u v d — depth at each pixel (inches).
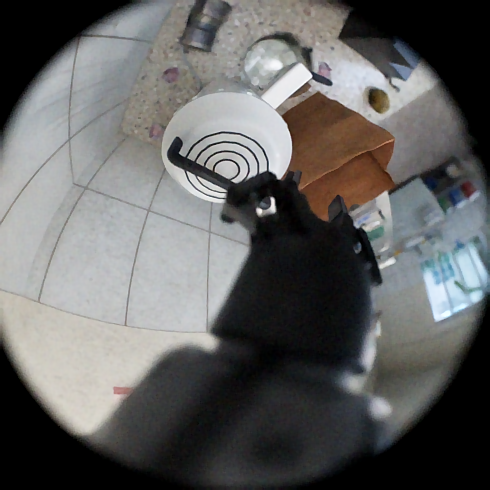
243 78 12.82
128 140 16.98
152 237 14.90
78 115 6.19
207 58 10.34
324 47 8.10
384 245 56.20
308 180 10.91
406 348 48.22
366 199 12.38
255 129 7.10
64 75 2.68
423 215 48.05
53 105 3.38
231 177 9.86
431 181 49.23
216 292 17.00
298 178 5.57
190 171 7.34
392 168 56.41
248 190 4.06
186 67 10.97
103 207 12.30
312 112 13.10
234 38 8.39
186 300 14.47
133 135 17.56
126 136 16.95
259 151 8.23
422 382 25.00
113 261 11.40
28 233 5.23
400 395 27.14
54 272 7.29
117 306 10.12
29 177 4.12
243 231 24.27
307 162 11.61
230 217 4.25
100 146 13.02
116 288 10.70
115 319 9.53
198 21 5.42
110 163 14.17
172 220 17.26
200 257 17.67
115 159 14.79
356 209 31.30
